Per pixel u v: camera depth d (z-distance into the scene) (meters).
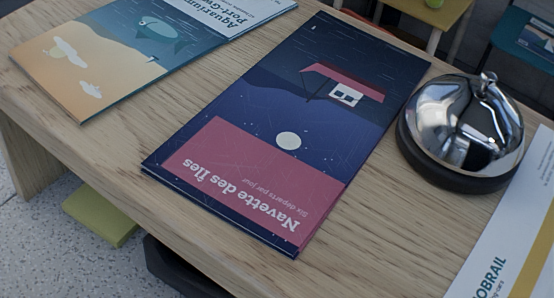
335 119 0.335
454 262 0.270
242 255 0.261
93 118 0.316
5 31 0.372
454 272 0.266
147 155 0.300
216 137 0.311
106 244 0.481
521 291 0.259
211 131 0.314
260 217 0.276
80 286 0.445
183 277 0.433
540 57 1.708
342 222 0.282
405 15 2.473
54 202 0.506
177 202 0.279
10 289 0.430
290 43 0.384
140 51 0.362
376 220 0.285
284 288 0.250
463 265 0.268
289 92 0.348
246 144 0.311
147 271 0.467
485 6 2.189
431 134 0.297
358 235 0.277
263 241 0.267
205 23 0.394
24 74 0.338
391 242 0.276
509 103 0.299
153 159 0.293
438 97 0.301
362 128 0.333
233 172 0.295
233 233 0.269
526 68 2.225
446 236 0.282
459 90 0.298
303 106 0.340
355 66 0.378
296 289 0.250
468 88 0.297
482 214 0.296
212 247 0.262
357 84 0.363
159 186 0.285
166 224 0.272
